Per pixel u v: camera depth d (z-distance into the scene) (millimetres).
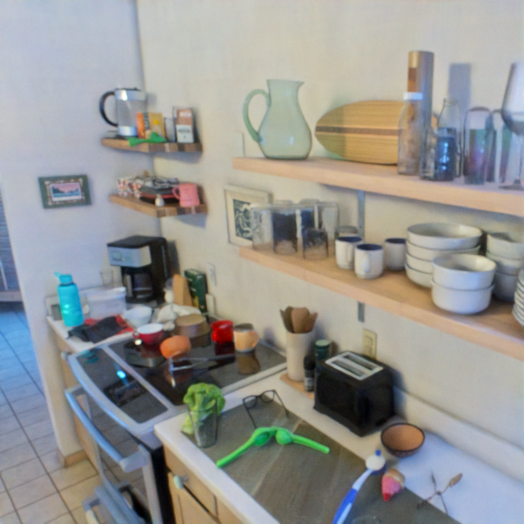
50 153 2261
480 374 1442
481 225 1326
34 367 3628
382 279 1307
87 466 2631
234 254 2265
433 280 1090
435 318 1077
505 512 1288
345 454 1486
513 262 1121
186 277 2506
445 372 1534
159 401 1703
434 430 1594
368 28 1439
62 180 2311
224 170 2162
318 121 1628
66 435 2594
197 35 2073
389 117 1424
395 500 1311
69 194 2348
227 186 2120
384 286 1251
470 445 1501
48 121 2225
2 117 2080
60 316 2350
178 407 1672
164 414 1634
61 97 2244
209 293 2529
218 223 2303
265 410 1694
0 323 4351
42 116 2201
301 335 1822
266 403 1736
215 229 2335
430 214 1436
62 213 2358
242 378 1879
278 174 1351
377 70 1451
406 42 1360
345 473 1404
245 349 2081
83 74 2292
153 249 2509
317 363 1839
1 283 4814
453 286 1040
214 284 2456
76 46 2241
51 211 2319
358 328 1776
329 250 1584
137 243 2435
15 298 4518
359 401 1538
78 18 2218
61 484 2483
